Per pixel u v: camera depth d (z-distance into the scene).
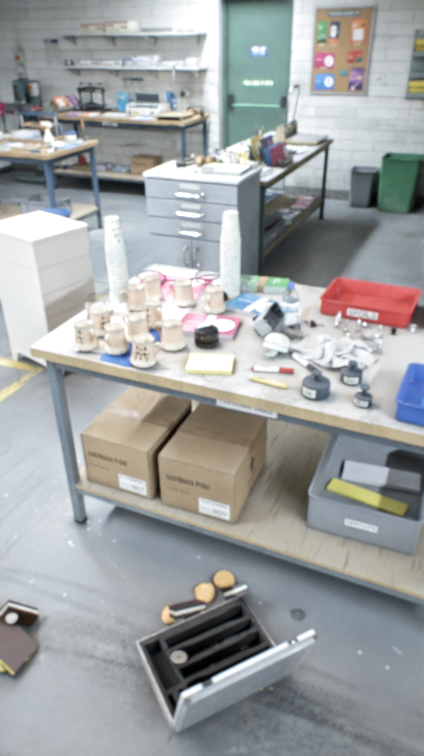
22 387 3.456
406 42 5.981
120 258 2.267
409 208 6.390
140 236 5.908
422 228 5.960
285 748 1.715
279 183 7.366
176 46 6.929
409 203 6.360
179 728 1.667
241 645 1.965
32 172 8.310
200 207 4.170
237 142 7.340
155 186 4.238
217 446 2.186
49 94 7.911
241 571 2.265
